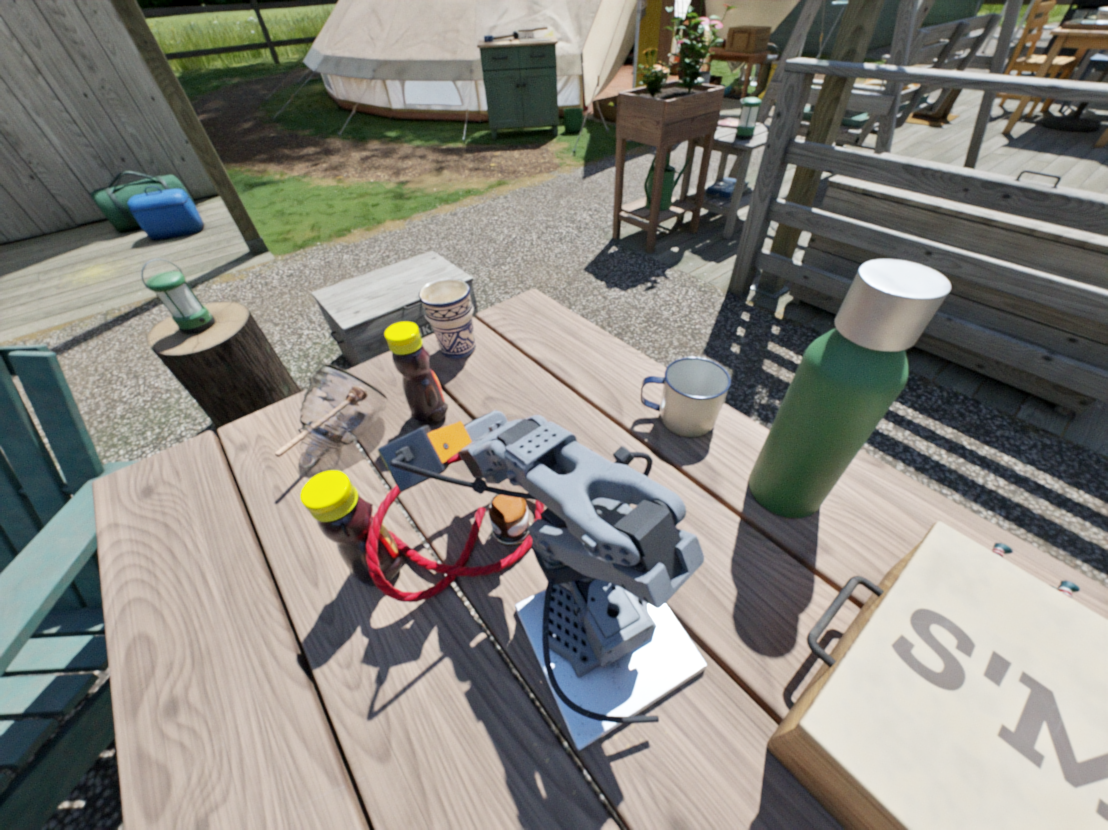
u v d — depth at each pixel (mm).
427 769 366
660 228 2911
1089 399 1546
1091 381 1456
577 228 2955
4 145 2827
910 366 1855
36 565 709
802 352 1946
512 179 3699
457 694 404
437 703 399
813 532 506
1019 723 295
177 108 2261
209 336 1420
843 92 1675
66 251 2943
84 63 2856
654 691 390
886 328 343
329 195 3565
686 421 587
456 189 3572
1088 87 1172
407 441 363
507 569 486
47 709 775
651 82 2241
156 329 1458
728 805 344
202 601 472
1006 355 1592
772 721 382
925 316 333
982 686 311
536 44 4055
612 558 273
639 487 292
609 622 362
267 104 6328
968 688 310
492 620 448
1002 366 1688
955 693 309
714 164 3810
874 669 320
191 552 513
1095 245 1371
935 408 1681
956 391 1742
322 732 387
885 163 1592
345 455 611
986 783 275
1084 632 333
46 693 799
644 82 2250
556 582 386
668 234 2845
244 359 1476
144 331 2230
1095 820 261
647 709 391
